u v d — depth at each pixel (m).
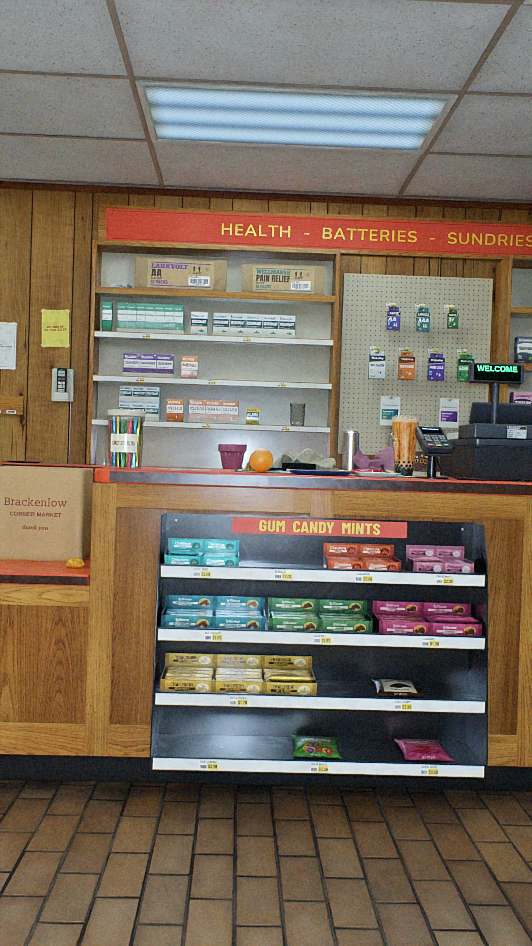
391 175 4.034
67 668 2.389
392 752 2.300
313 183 4.187
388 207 4.385
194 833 2.147
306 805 2.342
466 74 2.971
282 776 2.477
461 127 3.436
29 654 2.385
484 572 2.278
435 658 2.405
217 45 2.820
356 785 2.483
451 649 2.239
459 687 2.371
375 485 2.378
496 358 4.343
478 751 2.283
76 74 3.066
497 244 4.373
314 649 2.395
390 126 3.429
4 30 2.773
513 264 4.312
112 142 3.731
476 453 2.571
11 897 1.817
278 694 2.210
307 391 4.380
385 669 2.402
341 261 4.384
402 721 2.406
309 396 4.381
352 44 2.783
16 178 4.266
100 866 1.962
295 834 2.160
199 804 2.325
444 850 2.102
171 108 3.323
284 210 4.371
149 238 4.325
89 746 2.388
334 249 4.352
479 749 2.274
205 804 2.326
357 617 2.308
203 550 2.361
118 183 4.281
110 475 2.358
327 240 4.349
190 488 2.384
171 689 2.216
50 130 3.622
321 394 4.382
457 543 2.401
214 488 2.386
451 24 2.639
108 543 2.380
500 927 1.765
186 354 4.360
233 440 4.374
